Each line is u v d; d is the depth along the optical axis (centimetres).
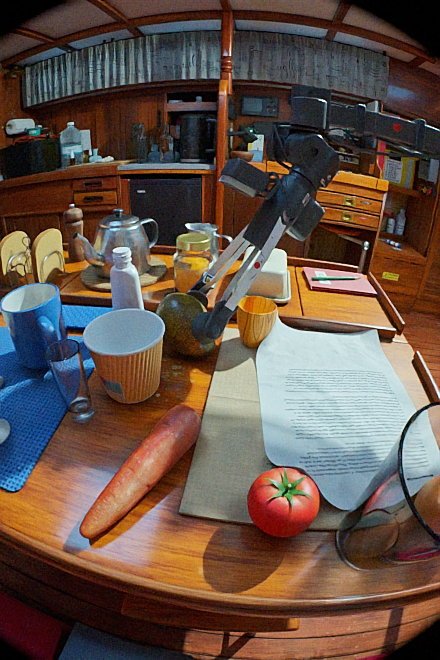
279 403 35.4
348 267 70.1
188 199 168.6
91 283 59.9
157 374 35.6
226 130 155.9
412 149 34.1
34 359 37.1
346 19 92.4
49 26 100.9
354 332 47.8
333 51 124.9
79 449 29.8
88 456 29.2
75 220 67.7
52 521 22.9
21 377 37.7
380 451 29.1
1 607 31.5
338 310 55.1
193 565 20.9
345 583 18.7
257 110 175.3
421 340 181.8
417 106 136.0
